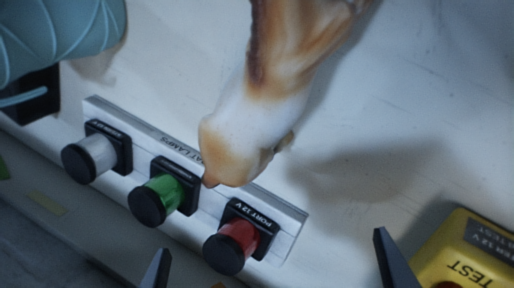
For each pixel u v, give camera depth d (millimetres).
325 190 357
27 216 522
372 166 318
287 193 383
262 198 383
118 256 496
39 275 476
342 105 300
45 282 471
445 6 227
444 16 230
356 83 284
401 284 129
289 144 347
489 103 246
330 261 409
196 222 488
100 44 342
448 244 260
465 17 225
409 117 279
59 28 298
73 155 395
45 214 513
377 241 146
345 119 305
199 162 397
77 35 314
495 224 293
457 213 286
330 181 348
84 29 316
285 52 177
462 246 259
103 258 489
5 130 602
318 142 331
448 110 262
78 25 310
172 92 380
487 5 216
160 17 334
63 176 566
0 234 501
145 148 421
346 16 180
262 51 174
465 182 286
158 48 356
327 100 304
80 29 313
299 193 375
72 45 318
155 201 375
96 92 437
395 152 301
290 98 207
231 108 218
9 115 450
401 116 281
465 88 248
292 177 368
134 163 447
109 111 422
